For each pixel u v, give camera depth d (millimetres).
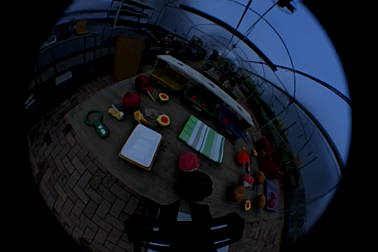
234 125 689
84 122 205
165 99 442
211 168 361
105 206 433
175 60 550
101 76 1282
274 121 3803
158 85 523
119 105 325
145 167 219
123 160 226
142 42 1137
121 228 361
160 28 2269
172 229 58
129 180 202
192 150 374
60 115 516
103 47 1198
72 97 742
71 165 421
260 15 941
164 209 97
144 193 199
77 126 181
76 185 355
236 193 266
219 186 320
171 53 3574
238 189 279
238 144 576
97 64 1385
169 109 457
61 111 543
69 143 507
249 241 518
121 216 454
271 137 5007
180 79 679
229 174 382
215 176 344
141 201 660
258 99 6180
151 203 409
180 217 276
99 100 282
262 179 393
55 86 400
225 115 725
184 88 670
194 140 389
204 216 84
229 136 576
